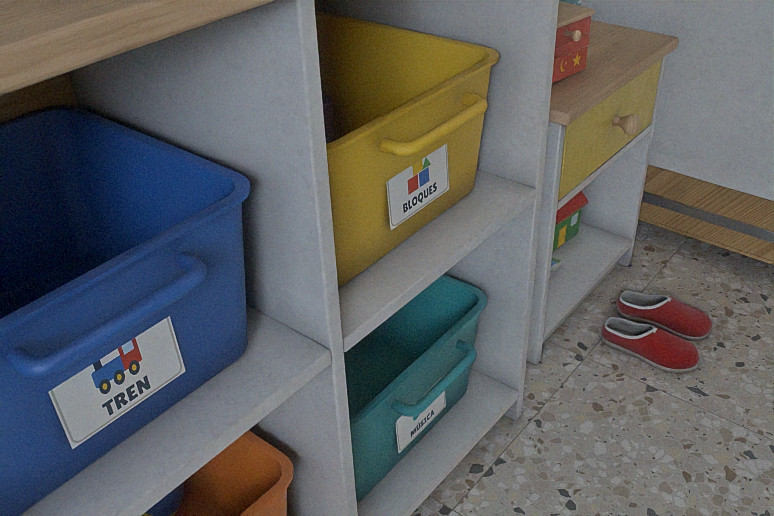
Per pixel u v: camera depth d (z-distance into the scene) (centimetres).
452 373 97.9
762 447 114.7
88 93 80.1
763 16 122.4
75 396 56.8
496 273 108.6
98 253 86.1
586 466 113.0
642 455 114.3
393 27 96.9
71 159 80.9
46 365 48.8
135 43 44.0
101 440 61.2
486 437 118.3
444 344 100.0
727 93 131.9
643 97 128.6
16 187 78.0
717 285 148.6
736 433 117.2
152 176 72.4
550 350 134.5
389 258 85.1
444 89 79.8
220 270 64.5
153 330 60.9
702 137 138.5
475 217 91.8
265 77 60.6
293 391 70.3
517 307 109.0
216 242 62.8
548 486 110.2
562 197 115.4
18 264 80.5
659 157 145.8
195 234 60.5
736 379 127.0
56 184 81.4
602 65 118.4
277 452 85.4
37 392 54.1
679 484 109.7
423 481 103.3
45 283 82.2
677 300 137.9
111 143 74.9
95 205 82.4
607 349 134.3
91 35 41.6
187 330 64.2
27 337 51.5
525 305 107.9
